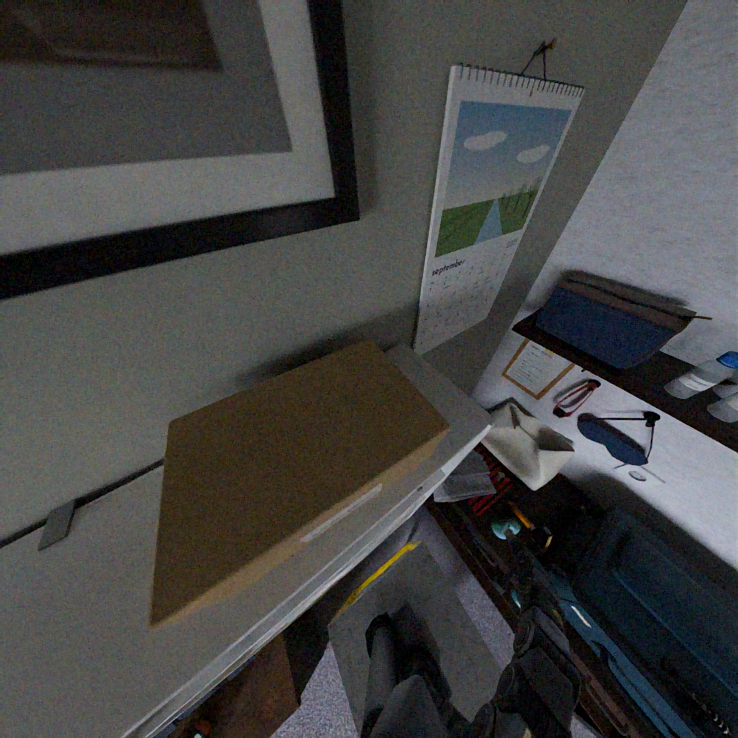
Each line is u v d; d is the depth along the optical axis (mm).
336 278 270
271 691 734
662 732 473
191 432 209
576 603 539
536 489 854
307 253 231
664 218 428
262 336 261
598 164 464
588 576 552
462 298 460
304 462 185
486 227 359
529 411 924
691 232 409
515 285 612
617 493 757
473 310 528
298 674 792
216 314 217
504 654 1018
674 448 573
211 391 267
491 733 217
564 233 572
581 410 739
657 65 360
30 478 209
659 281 471
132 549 217
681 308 423
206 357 237
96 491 259
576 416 763
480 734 222
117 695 156
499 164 291
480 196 308
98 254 135
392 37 165
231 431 208
